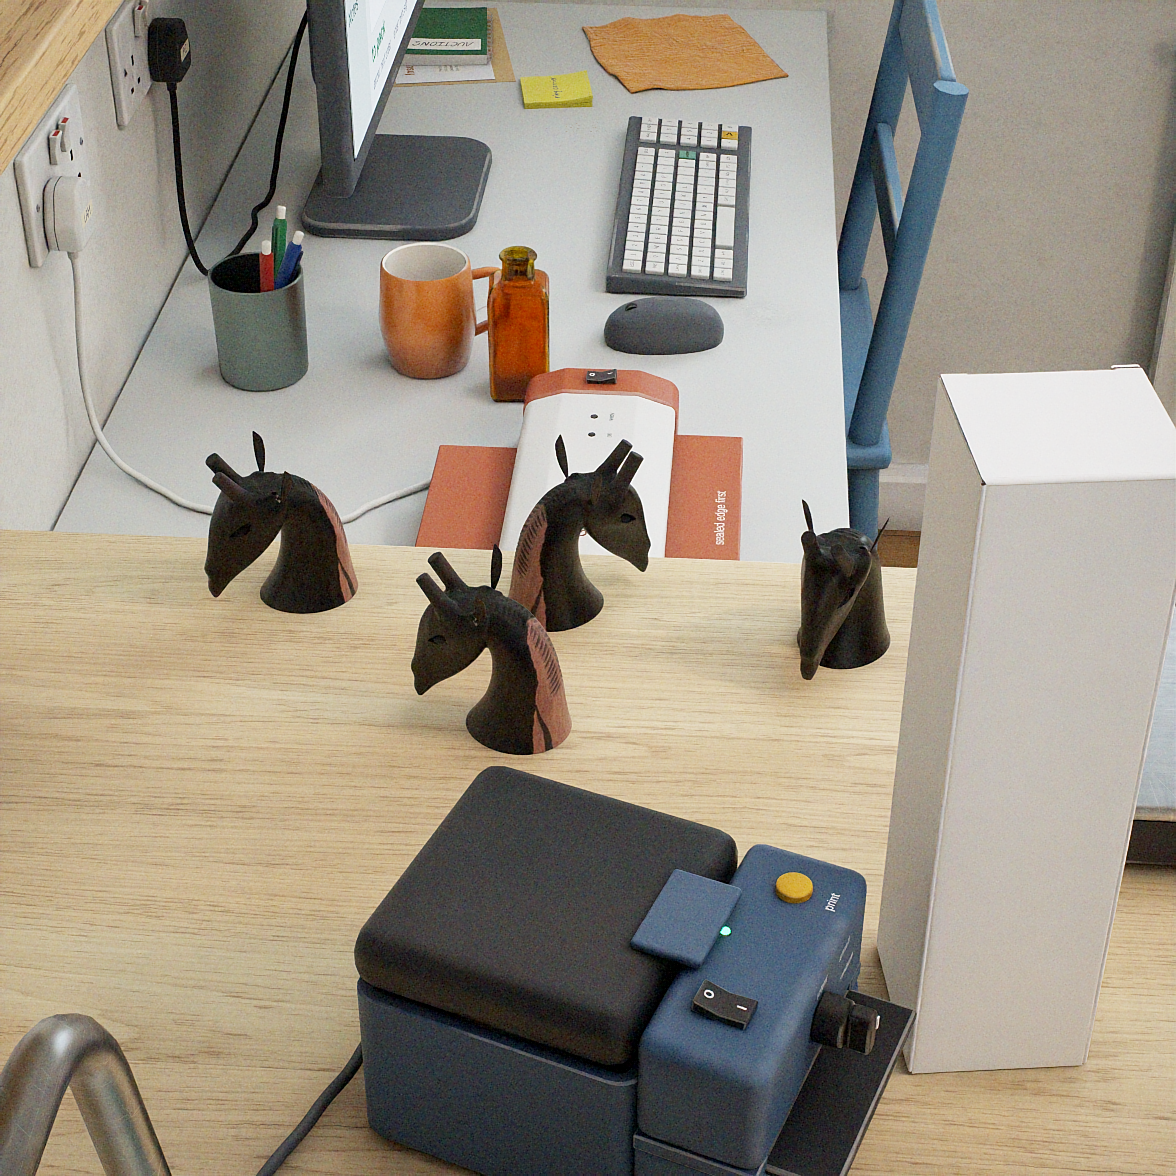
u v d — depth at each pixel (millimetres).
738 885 946
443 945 911
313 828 1163
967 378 895
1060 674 888
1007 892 958
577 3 2636
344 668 1278
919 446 2959
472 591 1201
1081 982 994
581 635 1305
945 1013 999
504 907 930
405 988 916
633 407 1705
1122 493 839
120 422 1816
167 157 1994
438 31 2499
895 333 2263
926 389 2908
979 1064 1021
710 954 911
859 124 2699
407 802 1180
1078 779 922
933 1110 1004
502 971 900
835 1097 930
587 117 2338
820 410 1835
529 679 1194
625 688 1263
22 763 1206
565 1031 887
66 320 1711
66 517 1699
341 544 1319
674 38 2520
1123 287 2801
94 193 1771
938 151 2144
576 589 1307
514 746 1212
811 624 1230
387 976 916
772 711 1245
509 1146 944
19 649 1292
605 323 1931
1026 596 864
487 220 2132
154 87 1939
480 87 2404
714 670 1277
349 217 2102
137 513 1704
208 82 2136
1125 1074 1023
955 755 910
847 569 1219
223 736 1226
